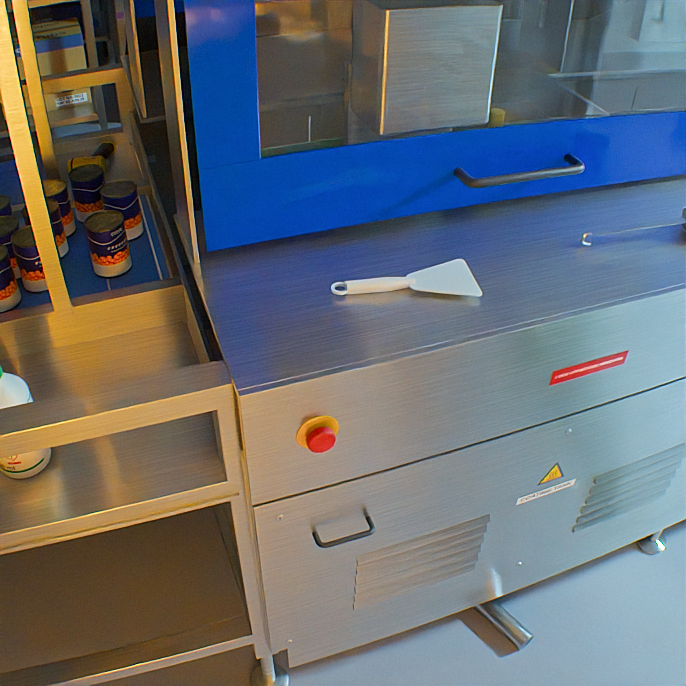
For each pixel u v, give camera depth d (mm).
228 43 882
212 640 1324
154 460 1081
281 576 1163
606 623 1678
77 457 1079
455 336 961
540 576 1613
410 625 1524
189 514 1935
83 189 1432
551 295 1037
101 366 1241
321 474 1021
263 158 1009
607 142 1209
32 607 1682
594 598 1736
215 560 1824
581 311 1009
